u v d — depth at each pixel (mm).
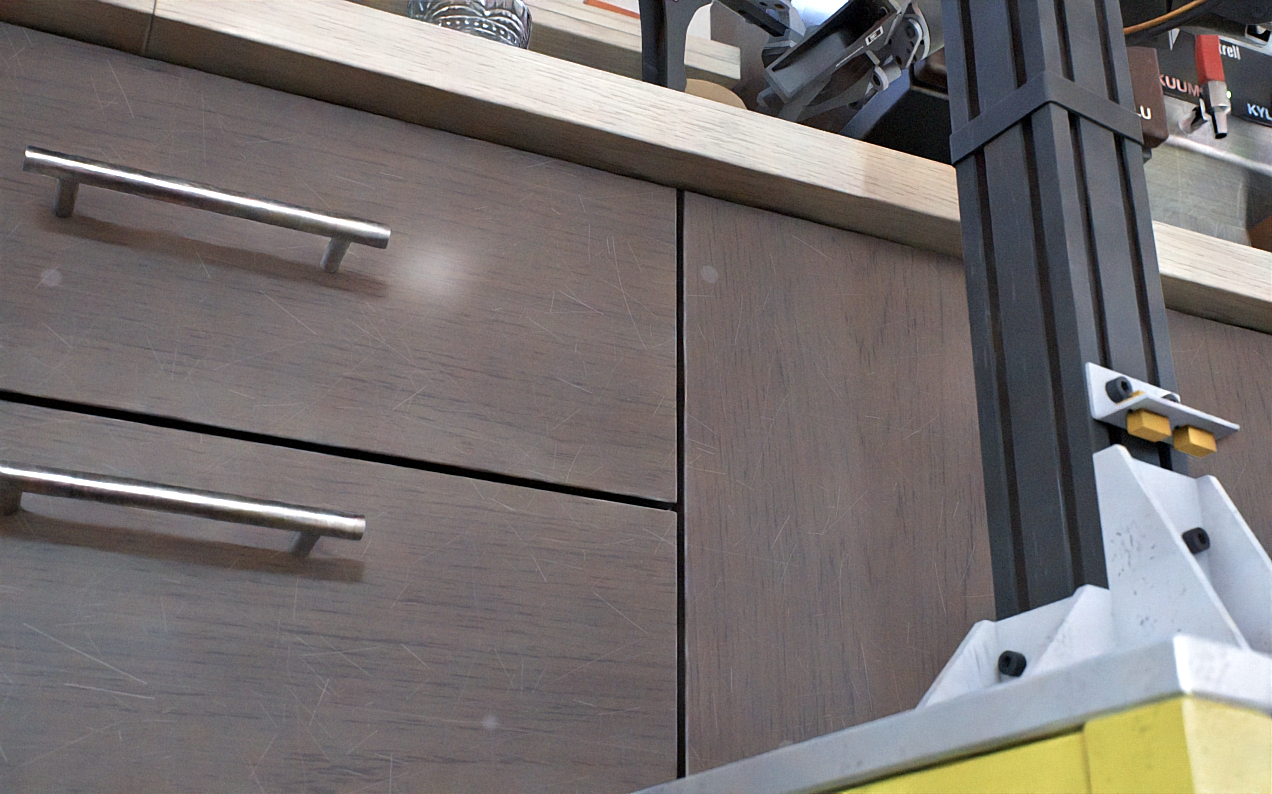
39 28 779
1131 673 391
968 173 730
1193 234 1019
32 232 732
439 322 801
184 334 743
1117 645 590
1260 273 1031
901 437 895
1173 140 1398
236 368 747
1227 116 1377
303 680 703
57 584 675
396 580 739
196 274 757
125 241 749
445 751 716
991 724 427
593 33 1474
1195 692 378
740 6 979
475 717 728
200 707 680
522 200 851
